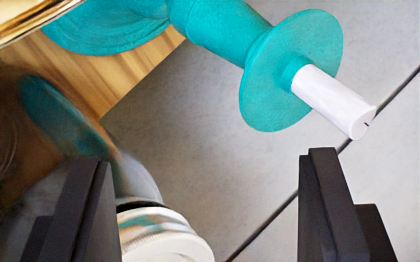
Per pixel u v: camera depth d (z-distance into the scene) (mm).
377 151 496
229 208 514
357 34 555
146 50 374
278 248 484
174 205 531
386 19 553
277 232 490
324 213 124
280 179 512
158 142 568
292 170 512
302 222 144
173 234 240
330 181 131
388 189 478
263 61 241
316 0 588
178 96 585
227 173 530
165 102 587
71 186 134
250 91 245
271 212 500
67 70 348
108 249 140
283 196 504
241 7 270
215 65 589
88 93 364
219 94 572
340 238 115
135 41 353
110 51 346
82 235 121
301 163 142
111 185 147
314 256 126
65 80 350
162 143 566
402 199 470
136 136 579
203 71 590
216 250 500
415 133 493
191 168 544
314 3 587
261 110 255
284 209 498
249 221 503
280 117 265
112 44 346
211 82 581
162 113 582
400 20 548
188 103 578
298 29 244
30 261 126
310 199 129
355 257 111
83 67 353
